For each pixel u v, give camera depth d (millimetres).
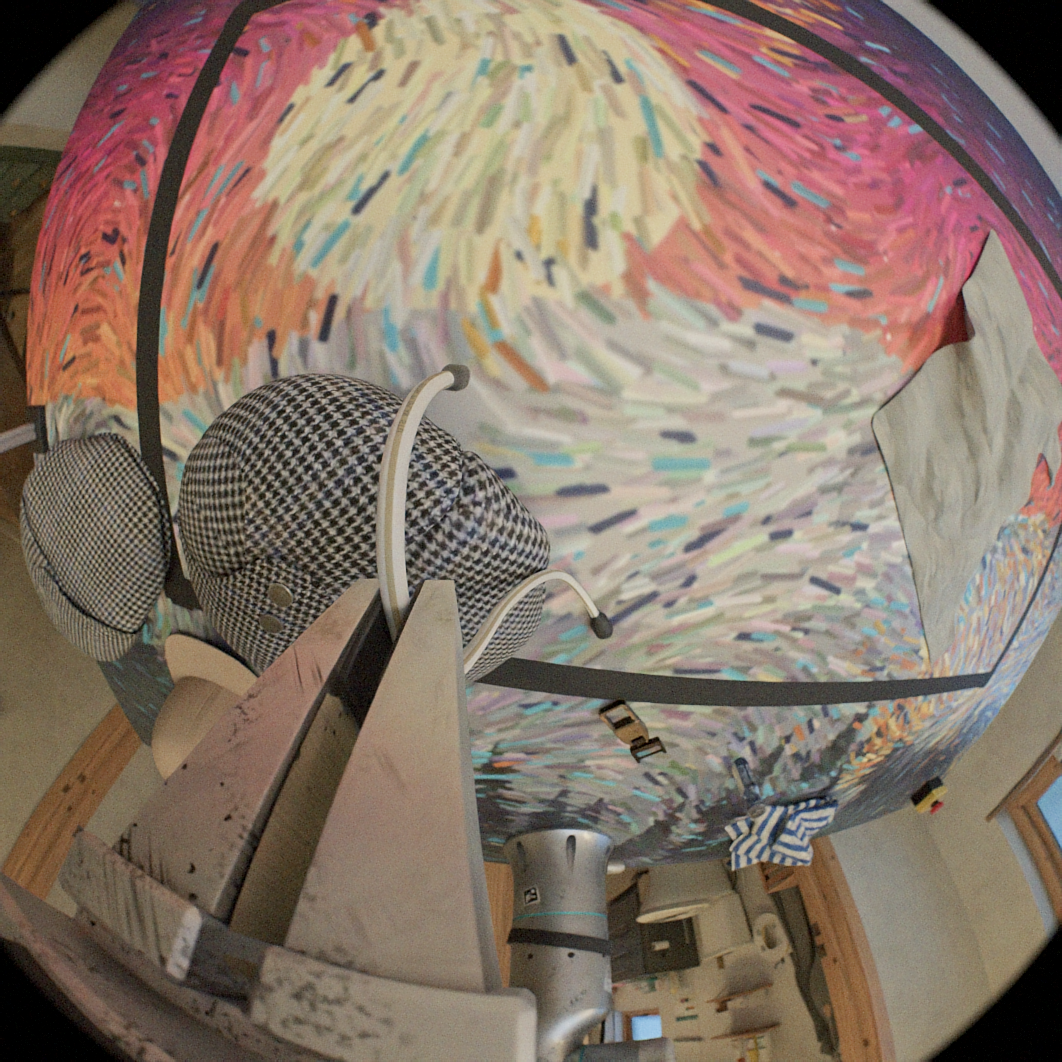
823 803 430
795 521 262
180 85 105
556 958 282
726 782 401
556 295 212
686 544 273
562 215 191
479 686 333
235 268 199
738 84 132
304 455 159
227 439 162
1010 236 113
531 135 167
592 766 380
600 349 224
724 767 386
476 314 218
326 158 170
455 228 196
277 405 160
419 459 172
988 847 398
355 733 72
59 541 207
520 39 129
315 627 76
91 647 234
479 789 405
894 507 252
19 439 205
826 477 247
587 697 335
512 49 134
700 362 223
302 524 165
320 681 63
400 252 201
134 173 142
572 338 222
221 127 143
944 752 447
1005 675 364
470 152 173
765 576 282
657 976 1667
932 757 446
